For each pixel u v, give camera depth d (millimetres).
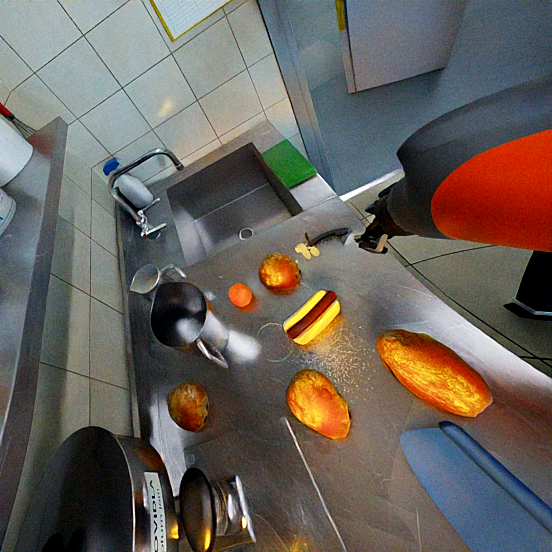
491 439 560
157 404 795
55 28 927
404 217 436
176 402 719
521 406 567
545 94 333
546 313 1179
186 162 1336
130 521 381
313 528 576
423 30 1831
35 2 876
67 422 575
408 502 558
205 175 1289
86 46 973
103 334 798
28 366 288
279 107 1229
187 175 1287
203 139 1271
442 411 578
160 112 1159
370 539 560
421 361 563
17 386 269
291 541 582
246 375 732
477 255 1359
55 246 808
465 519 541
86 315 778
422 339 586
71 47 968
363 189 1747
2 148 542
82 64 1006
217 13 969
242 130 1273
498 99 342
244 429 666
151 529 406
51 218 438
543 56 1786
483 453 542
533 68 1764
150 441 701
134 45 993
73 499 420
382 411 596
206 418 709
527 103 337
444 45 1876
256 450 639
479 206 331
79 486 423
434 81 1944
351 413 609
